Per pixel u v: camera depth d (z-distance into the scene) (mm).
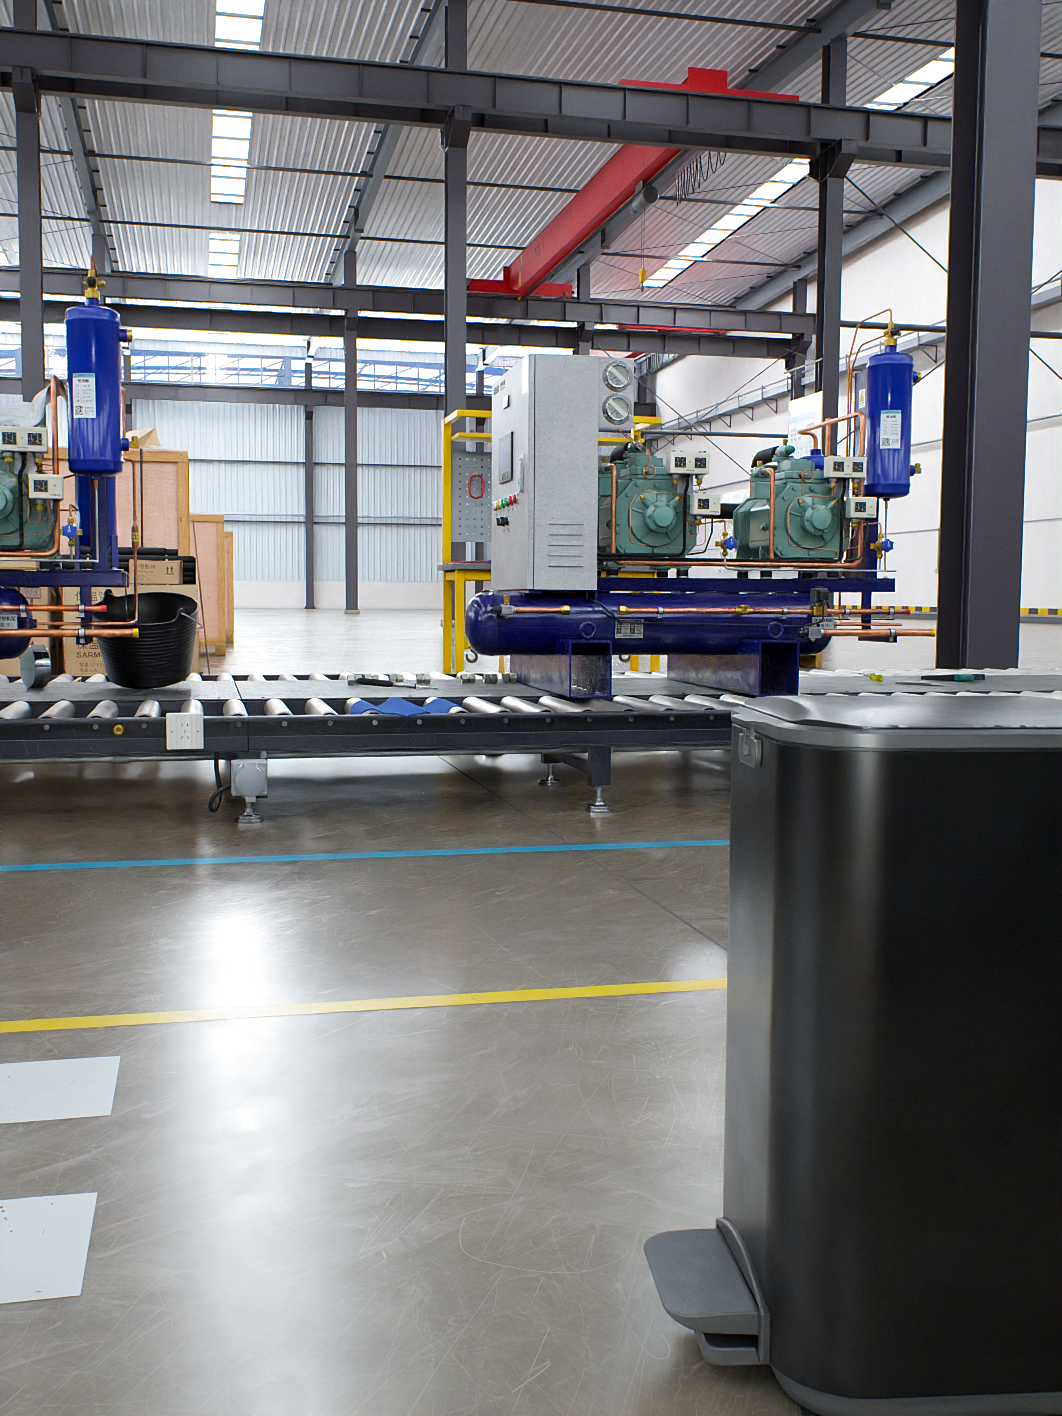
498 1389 990
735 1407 970
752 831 1011
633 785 4182
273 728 3483
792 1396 963
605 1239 1223
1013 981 909
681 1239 1088
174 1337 1057
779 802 939
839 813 900
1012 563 8379
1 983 2014
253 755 3440
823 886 909
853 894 900
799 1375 943
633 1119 1504
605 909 2517
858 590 4440
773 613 4209
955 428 8617
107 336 3692
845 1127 914
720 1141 1445
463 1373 1010
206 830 3334
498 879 2778
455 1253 1195
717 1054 1720
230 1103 1544
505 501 4354
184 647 4328
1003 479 8320
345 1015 1871
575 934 2329
